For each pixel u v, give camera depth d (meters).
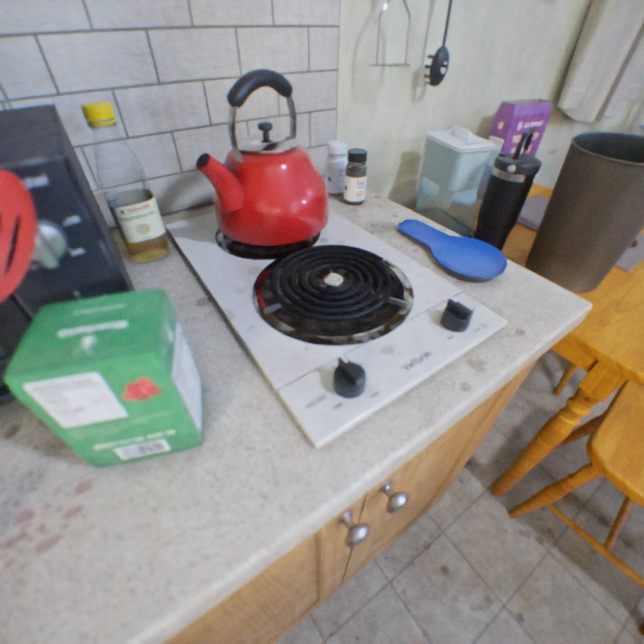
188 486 0.283
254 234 0.508
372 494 0.406
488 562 0.966
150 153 0.599
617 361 0.599
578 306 0.464
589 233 0.639
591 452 0.775
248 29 0.574
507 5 0.858
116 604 0.222
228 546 0.250
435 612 0.881
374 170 0.928
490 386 0.366
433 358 0.376
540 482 1.139
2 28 0.414
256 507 0.271
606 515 1.055
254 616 0.443
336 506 0.280
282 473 0.292
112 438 0.266
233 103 0.428
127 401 0.242
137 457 0.294
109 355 0.217
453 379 0.369
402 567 0.960
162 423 0.270
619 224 0.609
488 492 1.117
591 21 1.036
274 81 0.458
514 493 1.113
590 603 0.886
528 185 0.701
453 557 0.977
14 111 0.368
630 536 1.007
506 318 0.445
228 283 0.481
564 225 0.666
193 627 0.323
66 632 0.209
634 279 0.790
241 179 0.481
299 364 0.369
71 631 0.210
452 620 0.867
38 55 0.448
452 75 0.891
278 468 0.295
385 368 0.365
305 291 0.444
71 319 0.243
